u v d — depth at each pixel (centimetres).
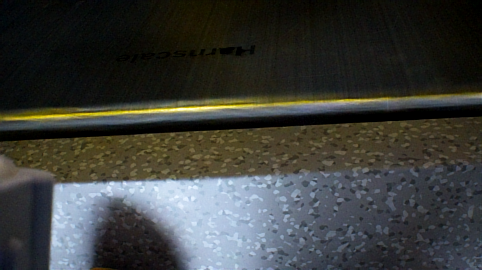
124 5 47.8
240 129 28.6
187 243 27.4
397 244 26.5
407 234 26.2
